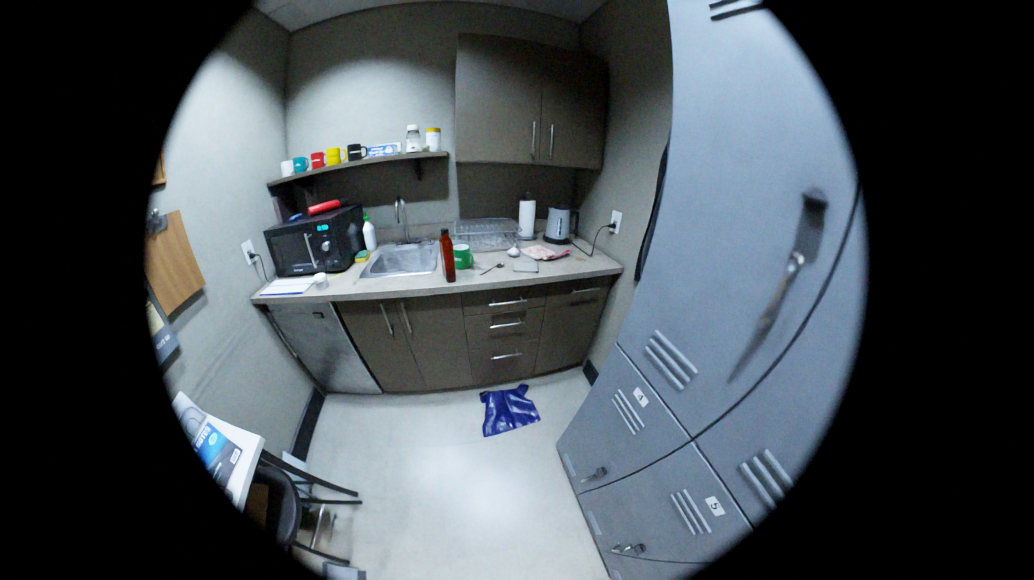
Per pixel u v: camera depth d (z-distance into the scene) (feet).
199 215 0.886
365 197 3.550
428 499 1.959
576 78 2.549
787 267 0.338
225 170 1.216
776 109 0.271
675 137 0.829
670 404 0.927
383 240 3.983
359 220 3.333
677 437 0.803
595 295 3.498
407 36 2.322
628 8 1.562
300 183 2.642
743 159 0.498
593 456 1.690
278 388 2.000
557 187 4.430
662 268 1.079
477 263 3.192
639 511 0.843
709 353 0.732
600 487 1.457
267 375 1.851
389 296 2.451
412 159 2.965
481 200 4.190
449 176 3.824
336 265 2.658
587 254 3.586
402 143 3.311
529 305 3.216
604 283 3.425
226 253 1.407
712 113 0.570
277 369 2.125
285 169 2.377
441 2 2.080
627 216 3.028
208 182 0.954
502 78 2.386
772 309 0.379
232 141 1.205
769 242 0.448
